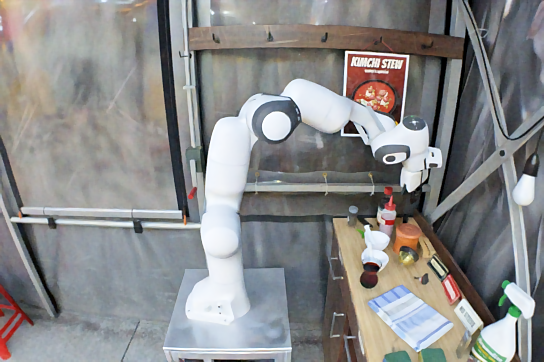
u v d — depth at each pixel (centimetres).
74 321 186.6
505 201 311.2
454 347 78.8
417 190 111.9
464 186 109.5
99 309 191.1
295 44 114.6
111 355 165.9
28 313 187.2
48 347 164.3
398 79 115.2
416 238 115.3
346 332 118.6
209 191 87.0
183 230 162.6
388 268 113.0
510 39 244.0
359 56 112.0
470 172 303.1
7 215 151.8
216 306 98.0
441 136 130.5
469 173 303.6
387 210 134.2
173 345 88.9
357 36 112.7
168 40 118.8
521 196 70.1
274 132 72.7
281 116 71.8
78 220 153.6
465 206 320.3
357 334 95.2
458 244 269.2
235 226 83.5
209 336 92.8
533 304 58.4
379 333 86.0
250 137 81.0
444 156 134.2
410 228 119.7
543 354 97.6
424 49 113.6
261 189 143.4
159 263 172.0
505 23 238.1
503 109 273.4
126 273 175.0
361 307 95.9
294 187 142.8
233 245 81.7
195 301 98.5
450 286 97.8
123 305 187.6
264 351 89.4
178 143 137.8
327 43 114.2
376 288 103.6
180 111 131.8
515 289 62.2
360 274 110.6
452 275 106.4
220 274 93.3
